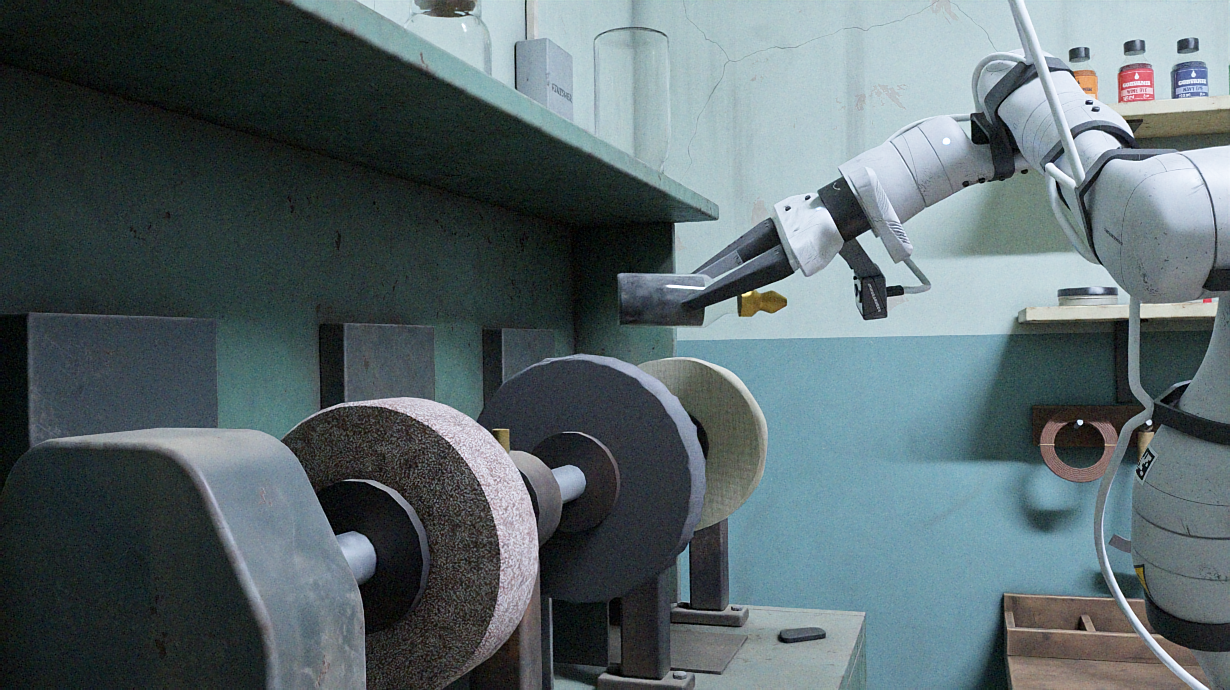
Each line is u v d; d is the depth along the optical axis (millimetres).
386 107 682
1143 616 1691
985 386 1790
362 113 697
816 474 1885
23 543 376
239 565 346
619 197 1109
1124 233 605
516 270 1202
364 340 848
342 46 543
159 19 490
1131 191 597
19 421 539
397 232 948
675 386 1095
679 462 788
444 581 513
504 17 1428
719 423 1080
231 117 699
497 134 775
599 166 919
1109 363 1725
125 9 474
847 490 1867
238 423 733
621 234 1355
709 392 1083
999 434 1782
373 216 909
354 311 878
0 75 548
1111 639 1603
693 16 1956
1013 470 1775
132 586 359
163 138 666
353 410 531
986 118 911
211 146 710
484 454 527
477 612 508
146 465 356
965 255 1800
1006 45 1775
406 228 964
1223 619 654
